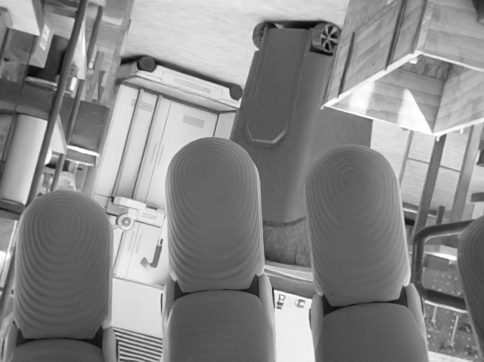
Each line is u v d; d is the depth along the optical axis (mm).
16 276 162
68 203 162
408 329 153
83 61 4072
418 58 3815
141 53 7533
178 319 161
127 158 7830
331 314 155
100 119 5658
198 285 163
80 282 159
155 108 7885
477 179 9466
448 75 4085
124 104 7811
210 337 158
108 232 165
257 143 5552
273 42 5604
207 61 7225
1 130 3395
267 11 5520
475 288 140
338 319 153
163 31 6630
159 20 6354
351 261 155
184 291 164
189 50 7010
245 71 7239
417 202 12406
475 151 5741
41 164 3268
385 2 3427
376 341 150
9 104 3290
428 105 4078
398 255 157
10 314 3517
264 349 160
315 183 159
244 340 158
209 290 162
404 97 4067
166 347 162
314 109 5380
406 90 4069
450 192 10795
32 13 1952
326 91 4042
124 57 7855
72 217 161
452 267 6375
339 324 153
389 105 4058
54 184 4489
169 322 163
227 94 7765
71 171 7422
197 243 163
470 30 2916
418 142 8322
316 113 5384
